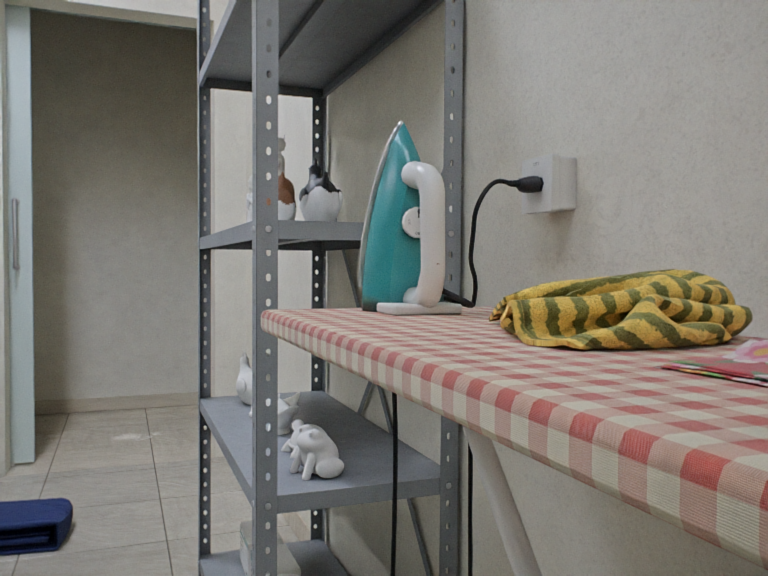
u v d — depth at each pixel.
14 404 3.235
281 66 1.761
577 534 0.939
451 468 1.239
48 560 2.216
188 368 4.656
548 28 0.997
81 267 4.406
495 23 1.138
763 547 0.198
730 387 0.341
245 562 1.847
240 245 1.984
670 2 0.777
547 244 1.001
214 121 3.355
